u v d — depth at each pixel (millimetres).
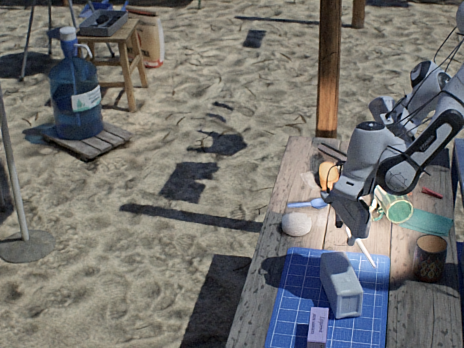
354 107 4494
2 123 3056
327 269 2039
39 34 5790
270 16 5948
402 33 5567
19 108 4638
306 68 5022
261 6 6181
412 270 2168
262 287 2127
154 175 3880
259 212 3556
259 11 6064
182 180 3833
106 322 2926
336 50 2901
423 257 2082
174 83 4880
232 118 4416
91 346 2811
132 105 4502
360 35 5532
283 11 6049
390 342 1916
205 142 4179
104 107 4598
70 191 3775
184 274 3177
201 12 6084
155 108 4569
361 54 5215
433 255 2066
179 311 2974
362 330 1956
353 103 4542
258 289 2120
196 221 3508
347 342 1920
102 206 3646
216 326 2892
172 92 4755
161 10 6169
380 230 2346
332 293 1995
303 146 2825
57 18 6092
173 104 4602
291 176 2642
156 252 3318
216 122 4382
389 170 1818
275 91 4720
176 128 4335
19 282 3154
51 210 3633
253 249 3315
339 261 2059
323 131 3073
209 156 4032
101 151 4040
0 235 3461
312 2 6230
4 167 4005
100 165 3989
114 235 3431
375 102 2378
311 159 2740
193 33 5659
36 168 3988
